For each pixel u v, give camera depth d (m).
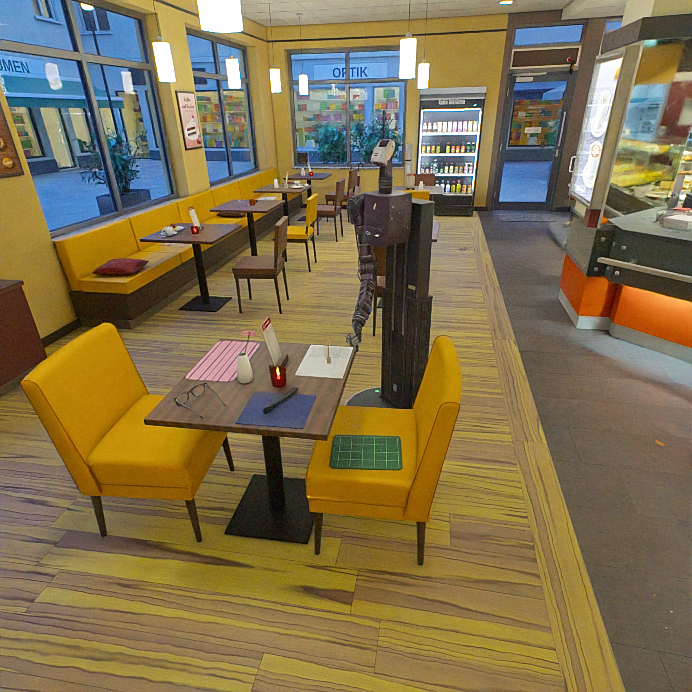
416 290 2.274
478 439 2.791
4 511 2.364
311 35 8.193
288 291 5.142
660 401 3.126
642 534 2.171
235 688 1.624
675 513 2.280
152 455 1.997
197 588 1.957
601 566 2.024
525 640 1.751
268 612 1.857
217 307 4.718
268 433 1.686
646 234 3.445
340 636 1.770
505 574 1.990
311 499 1.930
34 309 3.874
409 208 2.095
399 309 2.407
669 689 1.614
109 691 1.629
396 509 1.888
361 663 1.685
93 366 2.138
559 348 3.823
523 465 2.585
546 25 7.579
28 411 3.142
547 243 6.740
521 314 4.462
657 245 3.414
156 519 2.288
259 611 1.862
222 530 2.219
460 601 1.886
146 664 1.701
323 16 7.449
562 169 8.407
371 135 11.077
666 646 1.735
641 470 2.544
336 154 11.560
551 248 6.500
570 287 4.389
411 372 2.486
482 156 8.538
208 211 6.396
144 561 2.079
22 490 2.490
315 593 1.925
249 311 4.642
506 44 7.759
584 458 2.632
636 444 2.736
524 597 1.899
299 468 2.589
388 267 2.389
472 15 7.918
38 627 1.835
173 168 5.987
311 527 2.209
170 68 3.885
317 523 2.005
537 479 2.488
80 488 2.029
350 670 1.666
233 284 5.378
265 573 2.011
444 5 6.854
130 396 2.336
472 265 5.877
